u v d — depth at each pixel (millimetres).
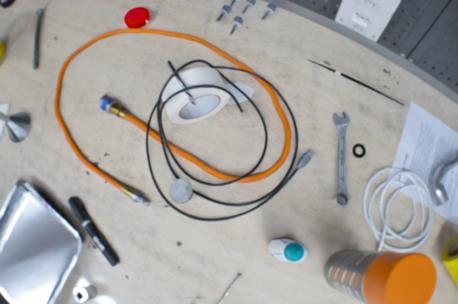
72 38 536
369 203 431
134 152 464
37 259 409
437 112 478
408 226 418
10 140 474
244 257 417
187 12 542
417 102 483
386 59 509
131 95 492
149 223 432
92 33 537
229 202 440
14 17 574
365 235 421
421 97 487
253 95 488
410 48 442
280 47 515
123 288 402
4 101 500
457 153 454
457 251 389
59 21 554
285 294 399
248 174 440
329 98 485
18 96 502
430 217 418
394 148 459
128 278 407
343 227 425
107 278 406
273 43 517
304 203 438
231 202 440
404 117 475
